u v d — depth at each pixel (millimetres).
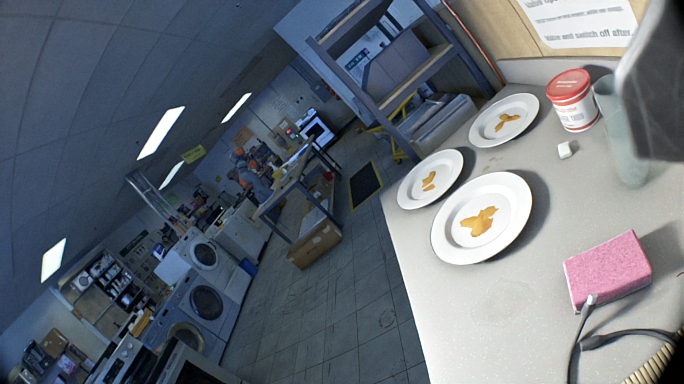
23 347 1962
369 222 2850
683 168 157
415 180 799
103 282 4066
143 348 1686
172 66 2682
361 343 1578
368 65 1233
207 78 3892
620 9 220
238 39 3620
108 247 4935
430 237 538
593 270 208
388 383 1179
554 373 183
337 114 8673
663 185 184
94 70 1557
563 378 169
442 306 401
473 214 503
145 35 1829
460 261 425
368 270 2197
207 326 2906
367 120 4844
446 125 1083
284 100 8579
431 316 401
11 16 574
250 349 2479
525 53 596
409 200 724
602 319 178
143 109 2848
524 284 309
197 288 3165
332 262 2772
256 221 5447
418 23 1105
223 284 3663
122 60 1806
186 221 4245
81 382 2356
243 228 4975
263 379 1910
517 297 304
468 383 259
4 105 858
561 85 395
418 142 1122
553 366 190
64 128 1646
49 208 2078
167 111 3565
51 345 2310
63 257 3185
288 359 1941
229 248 4588
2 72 719
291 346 2069
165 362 1358
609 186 275
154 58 2234
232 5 2632
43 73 1064
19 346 1901
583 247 263
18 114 1026
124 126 2694
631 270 163
